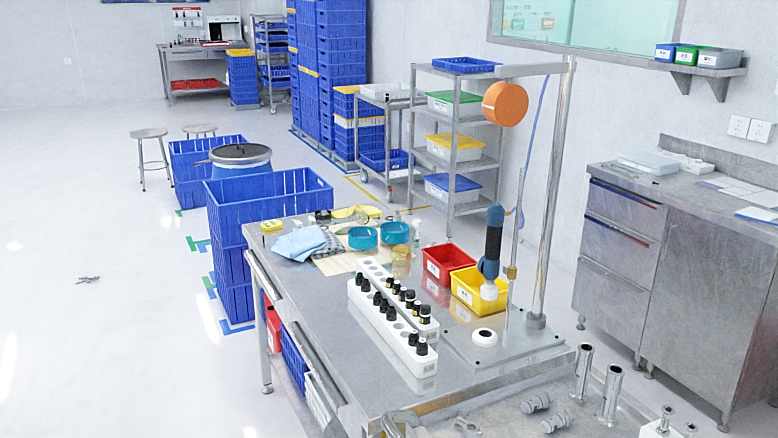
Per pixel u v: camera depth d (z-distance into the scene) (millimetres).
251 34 8145
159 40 8238
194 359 2741
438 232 4125
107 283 3408
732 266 2124
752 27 2361
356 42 5577
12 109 7724
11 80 7618
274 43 7743
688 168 2571
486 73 3642
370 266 1822
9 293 3293
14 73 7606
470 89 4243
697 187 2382
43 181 5073
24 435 2282
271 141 6355
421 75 4856
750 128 2403
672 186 2392
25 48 7564
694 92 2640
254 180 3188
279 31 7782
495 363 1435
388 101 4302
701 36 2565
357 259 1965
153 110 7760
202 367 2685
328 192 2987
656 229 2402
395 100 4264
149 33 8149
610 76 3060
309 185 3338
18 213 4392
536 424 1236
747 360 2156
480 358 1445
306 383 2153
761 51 2345
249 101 7807
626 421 1246
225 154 3467
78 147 6076
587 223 2756
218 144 4808
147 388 2546
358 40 5483
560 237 3627
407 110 5184
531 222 3861
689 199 2252
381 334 1548
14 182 5043
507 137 3942
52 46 7689
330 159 5743
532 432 1214
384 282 1724
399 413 1159
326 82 5566
